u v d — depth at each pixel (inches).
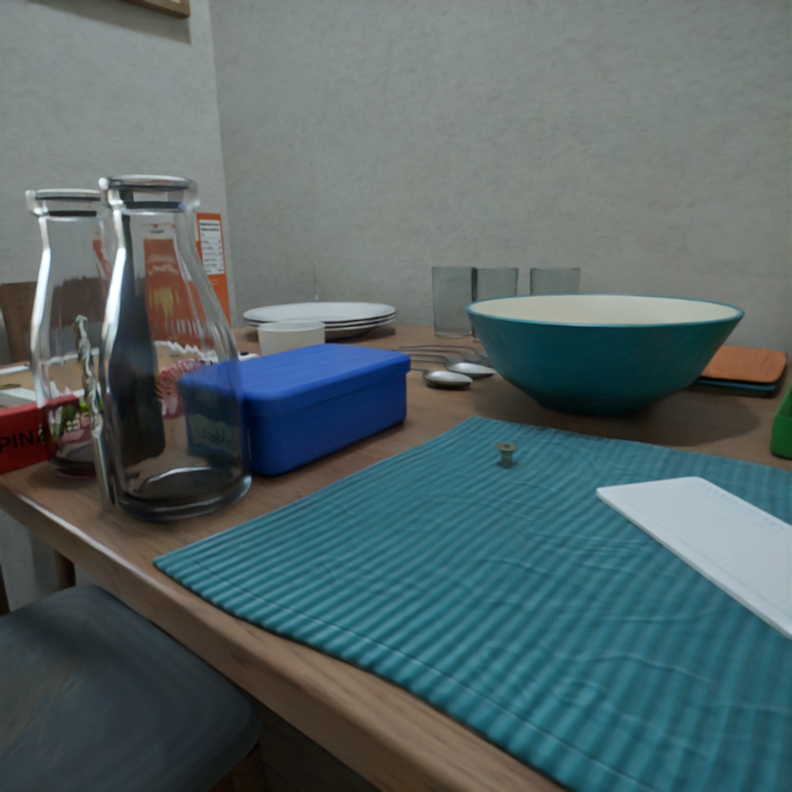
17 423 16.06
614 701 7.58
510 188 36.39
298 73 45.34
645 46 30.08
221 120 52.26
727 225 29.50
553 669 8.15
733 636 8.83
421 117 39.30
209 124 51.79
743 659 8.34
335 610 9.56
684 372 18.00
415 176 40.61
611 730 7.13
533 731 7.14
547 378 18.61
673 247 31.28
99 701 23.02
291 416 15.18
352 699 7.86
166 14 47.23
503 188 36.68
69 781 19.66
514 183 36.15
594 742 6.96
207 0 49.94
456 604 9.66
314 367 17.43
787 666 8.19
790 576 10.11
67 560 43.13
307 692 8.16
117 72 45.05
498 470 15.25
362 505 13.30
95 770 20.06
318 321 33.95
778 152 27.56
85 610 29.00
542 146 34.56
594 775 6.52
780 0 26.33
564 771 6.58
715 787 6.35
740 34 27.51
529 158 35.21
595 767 6.62
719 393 22.46
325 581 10.37
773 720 7.26
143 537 12.33
